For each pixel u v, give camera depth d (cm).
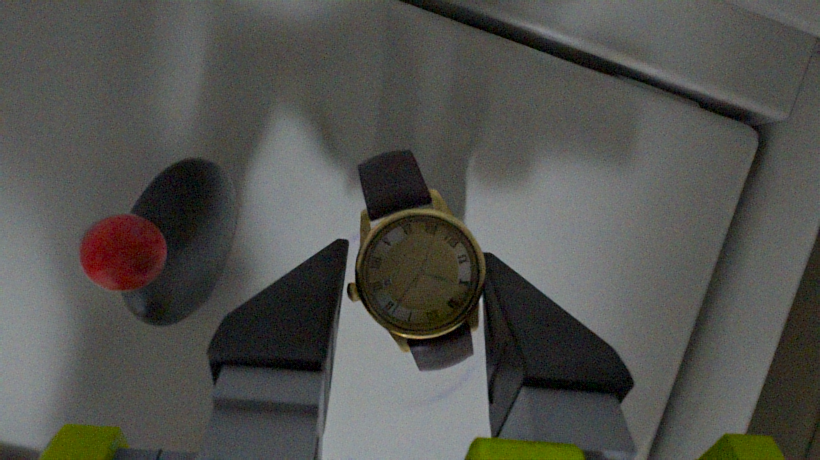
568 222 20.6
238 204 20.0
